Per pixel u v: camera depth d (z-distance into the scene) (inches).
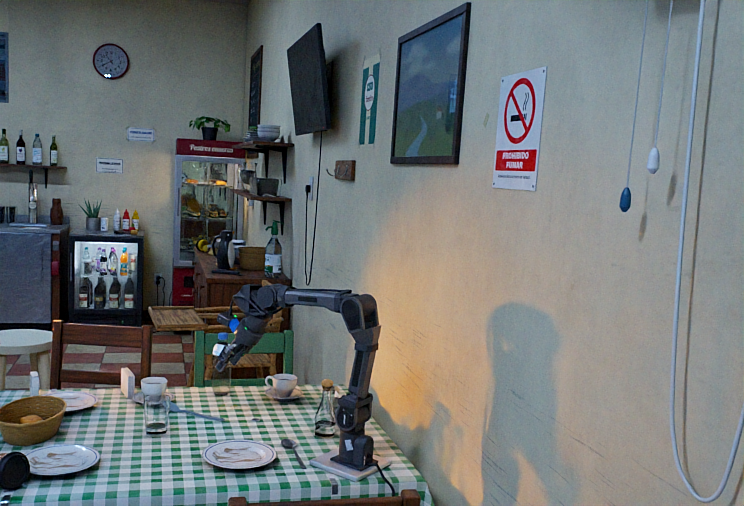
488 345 66.02
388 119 96.76
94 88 255.53
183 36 259.91
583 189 51.76
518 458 60.11
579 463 51.47
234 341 79.84
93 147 258.29
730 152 38.46
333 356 123.85
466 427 70.28
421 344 82.76
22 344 135.54
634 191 46.18
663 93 43.72
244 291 79.24
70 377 110.46
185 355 225.10
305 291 75.50
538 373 57.27
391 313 93.64
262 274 168.99
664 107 43.60
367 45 107.57
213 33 262.15
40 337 141.49
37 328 242.86
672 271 42.60
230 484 68.30
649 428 44.26
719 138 39.24
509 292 62.31
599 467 49.14
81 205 260.19
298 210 158.25
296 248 159.54
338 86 124.77
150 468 70.85
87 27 252.13
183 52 260.70
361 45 110.84
